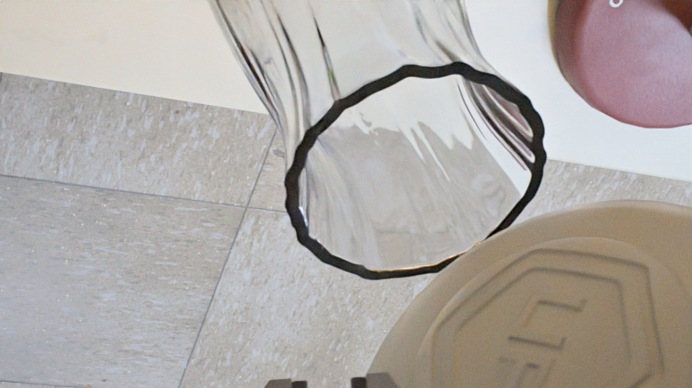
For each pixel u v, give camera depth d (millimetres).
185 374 1717
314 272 1664
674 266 186
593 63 578
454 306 196
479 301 193
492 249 206
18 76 1401
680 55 582
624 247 189
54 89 1421
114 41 535
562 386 177
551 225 204
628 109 598
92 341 1646
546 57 591
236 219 1585
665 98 598
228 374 1735
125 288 1608
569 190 1683
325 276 1672
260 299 1670
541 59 591
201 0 534
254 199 1573
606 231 196
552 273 190
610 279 185
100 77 544
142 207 1541
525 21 577
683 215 196
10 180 1476
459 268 208
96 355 1661
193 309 1653
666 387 171
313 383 1782
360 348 1763
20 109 1425
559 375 178
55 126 1448
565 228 201
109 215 1537
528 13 575
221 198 1561
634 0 561
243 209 1578
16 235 1523
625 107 597
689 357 174
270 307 1682
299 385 172
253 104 569
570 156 629
